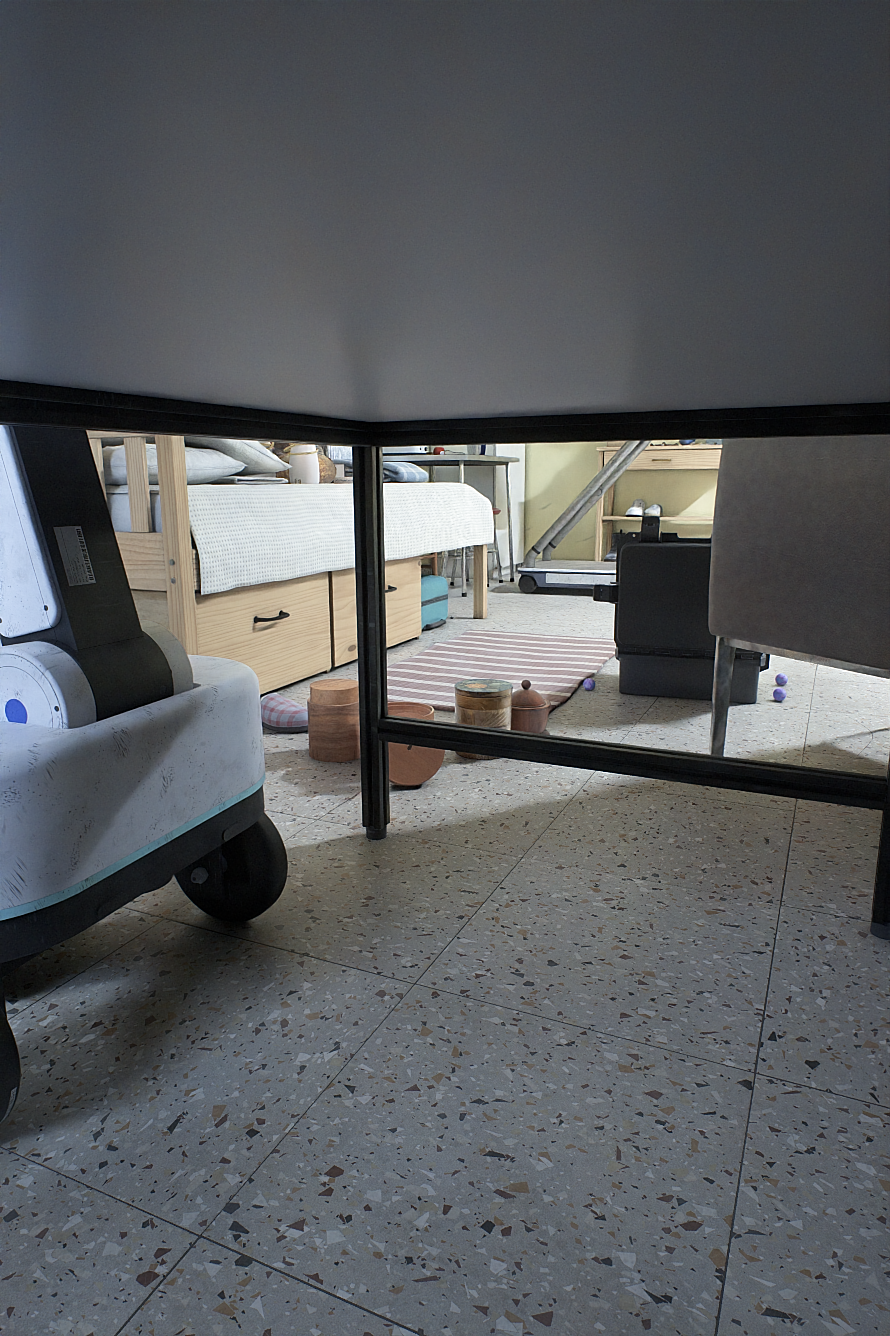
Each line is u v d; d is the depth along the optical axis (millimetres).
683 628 2338
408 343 572
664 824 1552
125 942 1164
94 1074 905
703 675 2400
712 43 180
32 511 853
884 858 1139
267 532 2352
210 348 589
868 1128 824
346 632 2833
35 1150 802
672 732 2115
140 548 2095
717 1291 659
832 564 1501
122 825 855
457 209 290
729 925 1199
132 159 243
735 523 1683
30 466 853
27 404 791
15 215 294
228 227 309
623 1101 861
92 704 858
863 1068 908
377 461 1367
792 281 399
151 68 190
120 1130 826
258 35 176
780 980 1068
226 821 1022
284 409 1090
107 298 427
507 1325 634
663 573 2321
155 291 412
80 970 1098
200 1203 742
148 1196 750
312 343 570
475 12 168
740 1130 822
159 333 528
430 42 179
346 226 309
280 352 609
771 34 177
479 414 1192
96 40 178
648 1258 687
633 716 2260
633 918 1220
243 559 2246
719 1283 666
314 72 192
